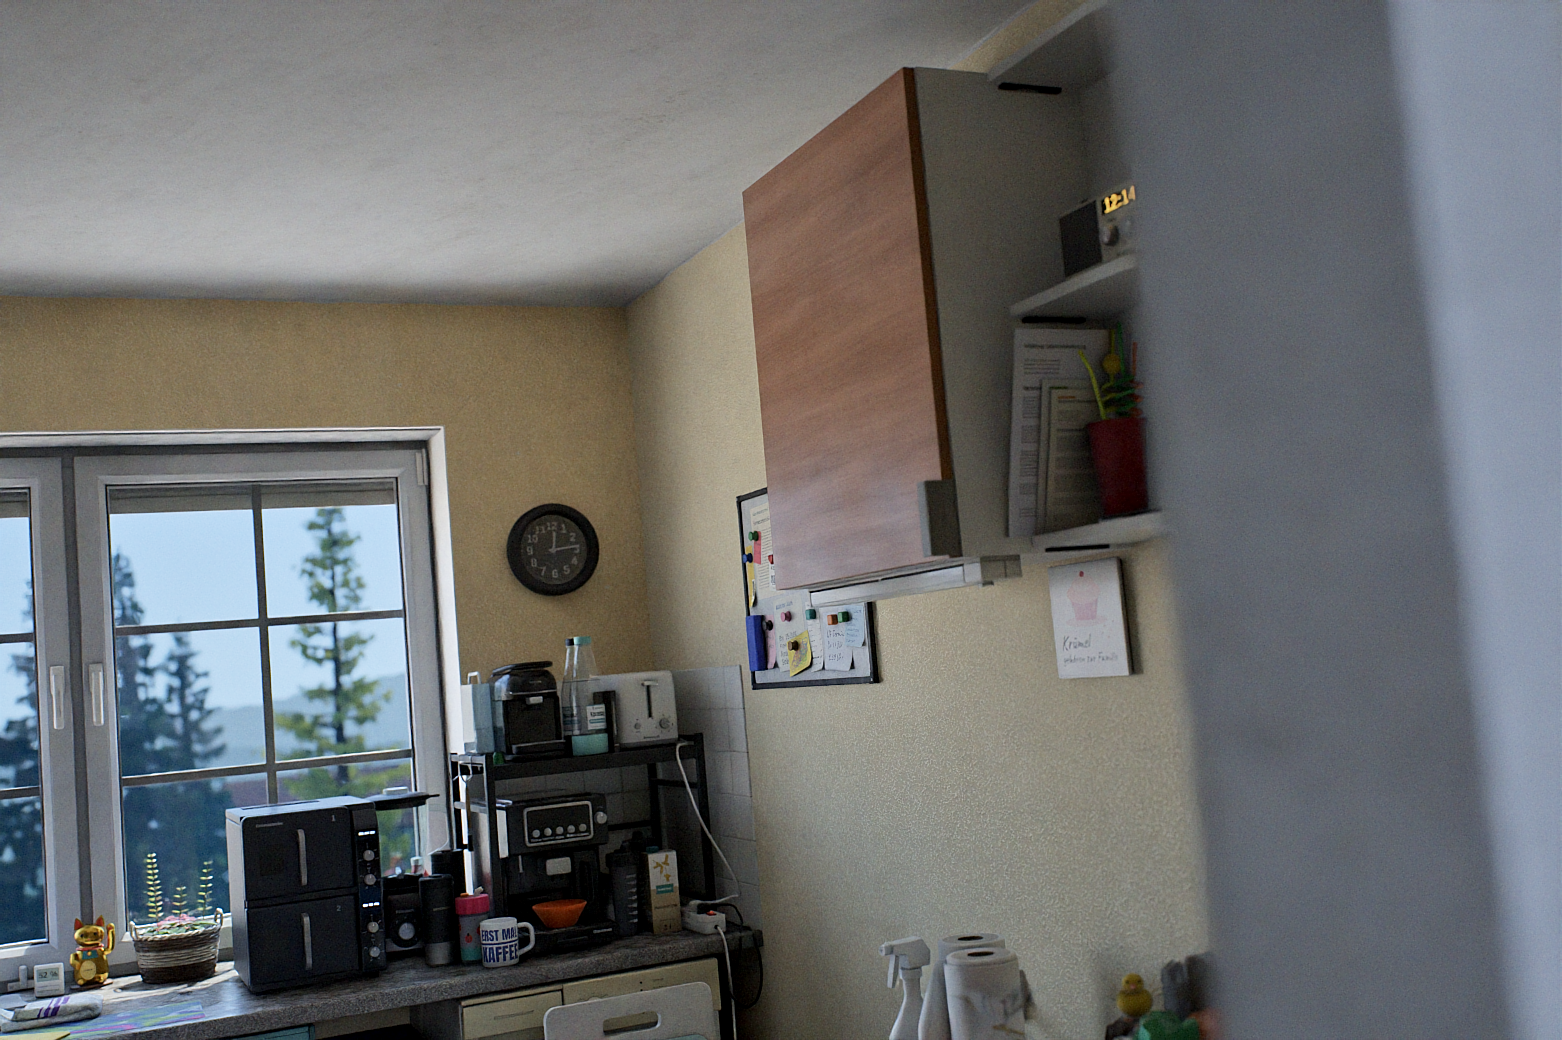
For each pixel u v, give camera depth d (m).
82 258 3.511
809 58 2.714
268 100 2.692
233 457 4.084
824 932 3.392
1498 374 0.476
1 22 2.309
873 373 2.413
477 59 2.595
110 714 3.895
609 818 4.197
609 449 4.321
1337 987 0.518
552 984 3.496
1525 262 0.487
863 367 2.442
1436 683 0.476
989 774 2.765
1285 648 0.533
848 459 2.500
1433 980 0.481
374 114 2.799
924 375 2.274
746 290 3.634
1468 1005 0.469
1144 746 2.367
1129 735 2.399
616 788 4.215
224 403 3.911
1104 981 2.482
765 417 2.781
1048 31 2.205
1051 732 2.587
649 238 3.745
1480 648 0.461
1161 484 0.609
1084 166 2.413
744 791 3.757
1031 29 2.561
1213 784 0.569
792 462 2.688
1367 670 0.500
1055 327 2.354
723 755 3.867
